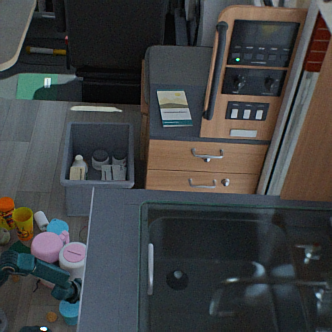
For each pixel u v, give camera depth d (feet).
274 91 6.042
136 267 3.287
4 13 6.676
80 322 2.993
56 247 6.278
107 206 3.649
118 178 7.836
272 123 6.387
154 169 6.969
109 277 3.224
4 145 8.502
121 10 8.051
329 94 3.140
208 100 5.988
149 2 7.917
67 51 9.385
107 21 8.231
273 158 6.495
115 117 9.166
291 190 3.703
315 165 3.536
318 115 3.249
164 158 6.808
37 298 6.477
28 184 7.890
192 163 6.860
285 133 6.310
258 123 6.390
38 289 6.571
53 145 8.557
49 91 10.436
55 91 10.446
